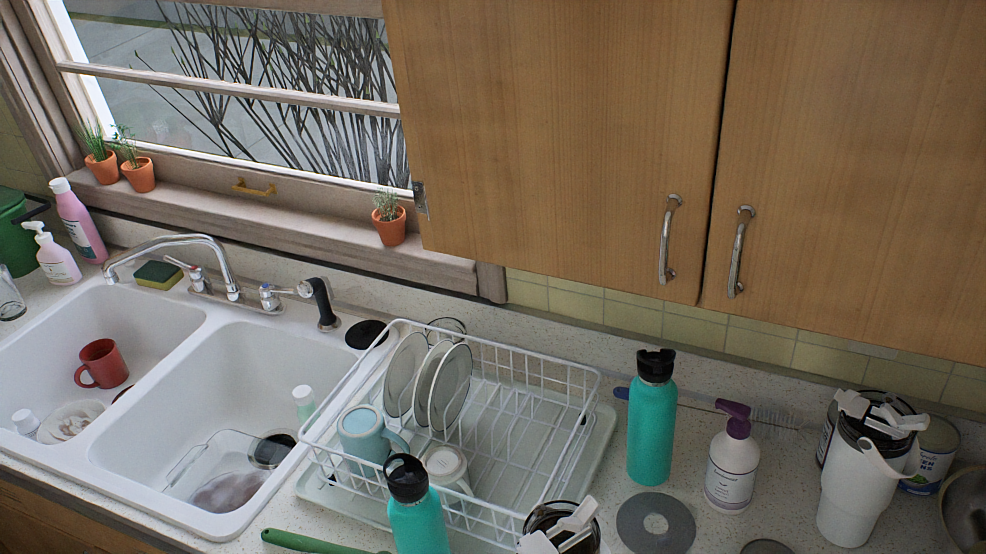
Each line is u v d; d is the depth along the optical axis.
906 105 0.633
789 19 0.632
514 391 1.280
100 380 1.775
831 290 0.765
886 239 0.709
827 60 0.638
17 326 1.711
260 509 1.249
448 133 0.857
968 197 0.655
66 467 1.352
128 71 1.675
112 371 1.774
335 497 1.253
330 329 1.588
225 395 1.691
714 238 0.788
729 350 1.305
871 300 0.752
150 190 1.792
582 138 0.785
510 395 1.270
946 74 0.607
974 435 1.171
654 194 0.787
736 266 0.756
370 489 1.260
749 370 1.286
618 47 0.710
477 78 0.798
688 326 1.312
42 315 1.723
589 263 0.880
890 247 0.711
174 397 1.560
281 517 1.237
